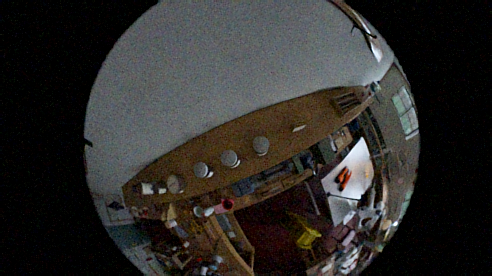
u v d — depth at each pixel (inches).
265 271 36.82
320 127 13.61
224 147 13.58
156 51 2.26
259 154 11.81
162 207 34.05
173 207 32.20
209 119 12.34
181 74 5.28
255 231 55.08
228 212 35.14
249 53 6.12
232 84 8.85
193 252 23.85
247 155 13.07
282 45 5.83
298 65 8.64
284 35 4.73
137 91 3.47
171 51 3.09
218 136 14.12
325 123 13.77
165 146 12.16
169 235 49.59
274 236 52.46
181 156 13.58
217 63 6.03
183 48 3.45
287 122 14.13
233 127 14.38
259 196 33.50
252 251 41.70
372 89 10.67
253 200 33.37
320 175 64.11
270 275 24.89
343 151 67.35
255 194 34.03
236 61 6.53
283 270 35.10
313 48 6.13
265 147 10.76
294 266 35.73
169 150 13.69
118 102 2.24
